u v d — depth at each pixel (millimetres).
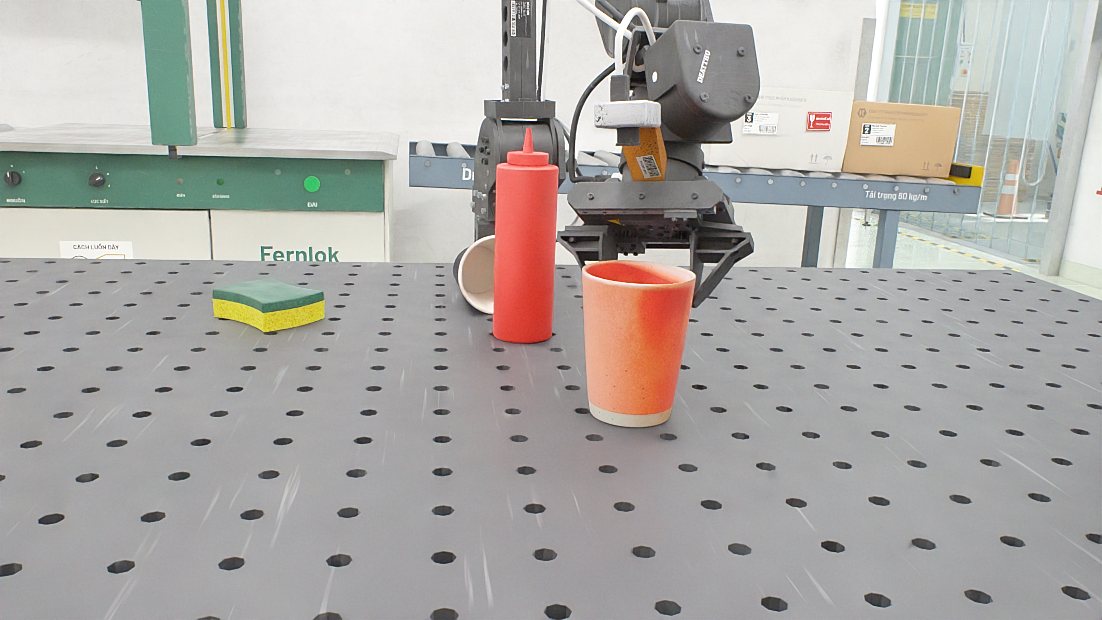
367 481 524
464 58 2901
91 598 400
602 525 483
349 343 788
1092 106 4724
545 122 1025
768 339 851
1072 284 4753
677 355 615
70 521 466
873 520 500
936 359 807
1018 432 643
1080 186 4810
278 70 2826
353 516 493
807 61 3072
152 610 393
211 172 2082
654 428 621
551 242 795
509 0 988
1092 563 463
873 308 988
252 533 461
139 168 2056
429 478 531
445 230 3039
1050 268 4947
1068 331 922
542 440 593
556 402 664
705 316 926
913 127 2510
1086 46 4665
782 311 959
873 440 615
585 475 543
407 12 2838
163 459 543
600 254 652
